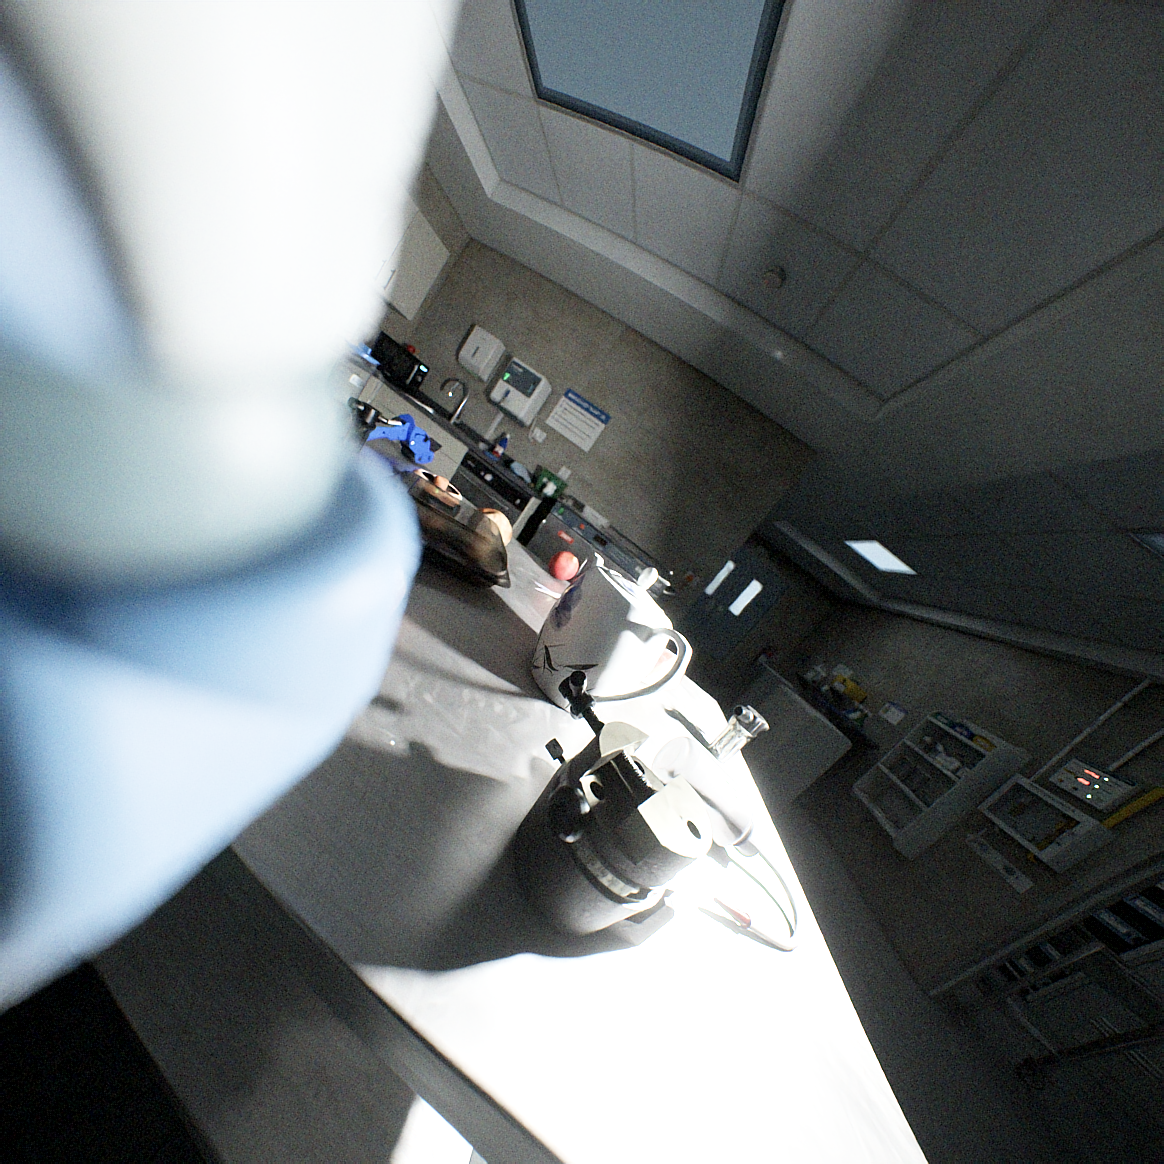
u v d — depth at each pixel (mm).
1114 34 542
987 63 608
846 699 3436
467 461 2197
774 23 724
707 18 783
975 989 1946
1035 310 866
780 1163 119
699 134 1078
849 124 804
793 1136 129
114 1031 369
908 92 691
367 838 141
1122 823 1373
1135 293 647
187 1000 315
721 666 5482
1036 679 2065
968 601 2620
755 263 1449
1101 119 591
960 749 2252
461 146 1671
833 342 1543
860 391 1647
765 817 418
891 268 1072
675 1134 109
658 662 582
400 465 738
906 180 830
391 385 2252
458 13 1131
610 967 155
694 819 163
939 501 1936
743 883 276
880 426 1615
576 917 148
